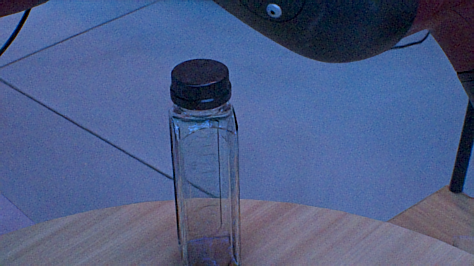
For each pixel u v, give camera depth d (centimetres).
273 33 32.9
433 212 119.5
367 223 73.5
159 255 70.4
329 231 72.7
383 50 33.0
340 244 71.2
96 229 73.5
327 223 73.6
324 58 32.8
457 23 39.2
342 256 69.9
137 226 73.8
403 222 117.8
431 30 41.7
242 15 33.2
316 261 69.4
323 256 69.9
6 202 95.8
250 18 33.0
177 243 71.7
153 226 73.8
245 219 74.4
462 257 69.3
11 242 72.1
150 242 71.9
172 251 70.9
